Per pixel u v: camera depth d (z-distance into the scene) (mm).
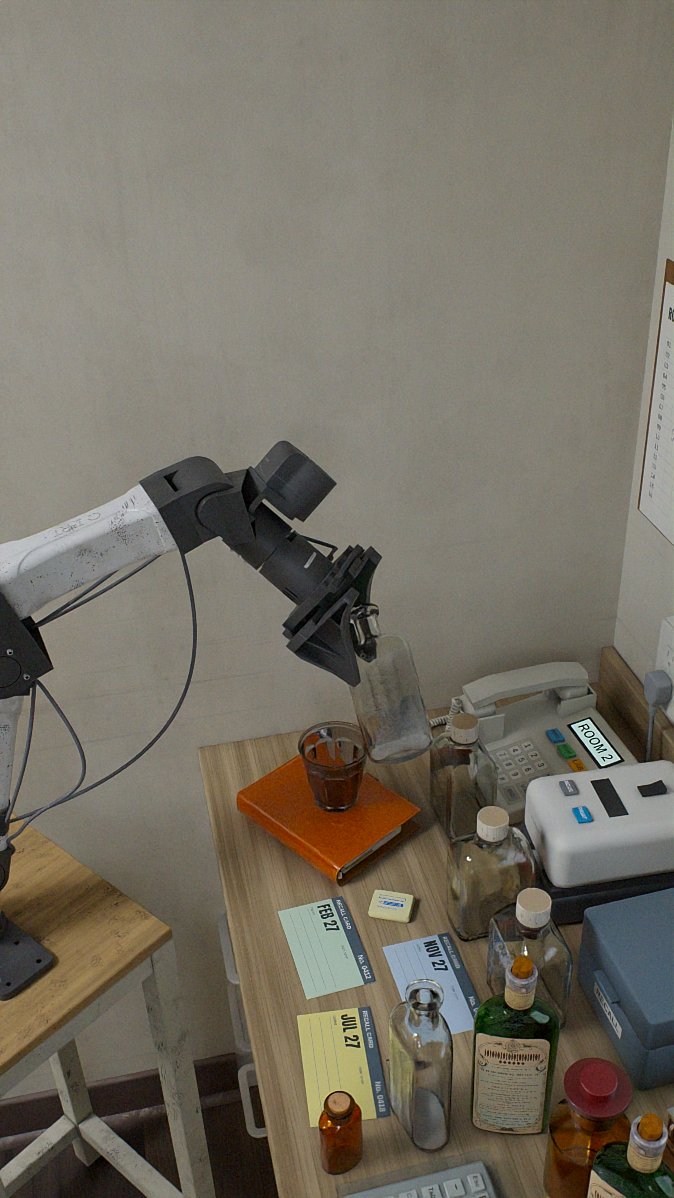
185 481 1093
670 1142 1019
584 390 1392
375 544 1441
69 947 1258
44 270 1180
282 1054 1129
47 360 1229
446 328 1311
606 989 1095
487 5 1139
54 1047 1191
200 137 1146
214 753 1529
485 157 1218
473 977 1202
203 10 1086
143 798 1571
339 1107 983
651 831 1206
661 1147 815
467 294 1295
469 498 1436
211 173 1166
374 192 1212
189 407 1292
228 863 1355
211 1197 1558
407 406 1351
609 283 1325
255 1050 1135
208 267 1215
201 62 1110
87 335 1225
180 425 1301
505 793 1407
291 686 1527
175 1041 1360
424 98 1173
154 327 1236
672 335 1284
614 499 1484
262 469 1133
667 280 1279
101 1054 1826
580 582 1543
